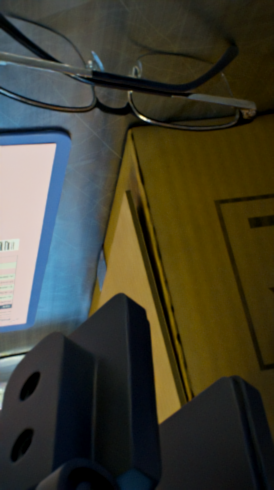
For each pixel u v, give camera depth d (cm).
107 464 9.2
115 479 8.9
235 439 11.9
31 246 47.0
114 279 42.1
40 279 53.1
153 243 33.8
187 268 33.0
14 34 25.8
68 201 42.8
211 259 33.4
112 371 10.6
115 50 30.4
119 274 40.2
